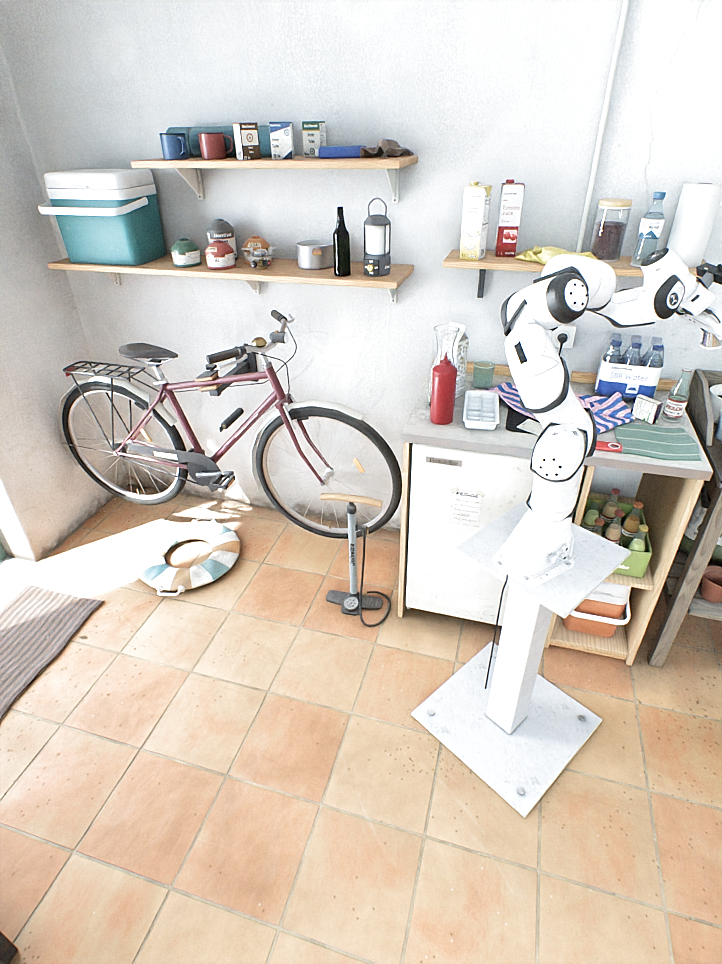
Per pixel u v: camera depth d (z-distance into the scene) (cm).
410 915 145.4
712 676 205.6
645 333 201.1
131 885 152.0
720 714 192.5
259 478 244.4
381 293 221.0
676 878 151.3
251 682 206.6
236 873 154.0
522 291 127.0
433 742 185.5
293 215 214.3
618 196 181.1
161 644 222.4
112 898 149.5
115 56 202.3
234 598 243.4
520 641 163.9
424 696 200.4
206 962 137.8
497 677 179.0
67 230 215.2
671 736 186.0
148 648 220.8
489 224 196.5
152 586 246.3
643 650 216.1
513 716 180.5
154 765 180.4
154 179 222.4
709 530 173.6
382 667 211.3
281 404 216.4
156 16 191.6
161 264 217.5
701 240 168.4
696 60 158.8
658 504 199.2
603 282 128.1
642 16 157.1
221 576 255.3
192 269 209.1
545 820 164.4
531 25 164.8
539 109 174.9
